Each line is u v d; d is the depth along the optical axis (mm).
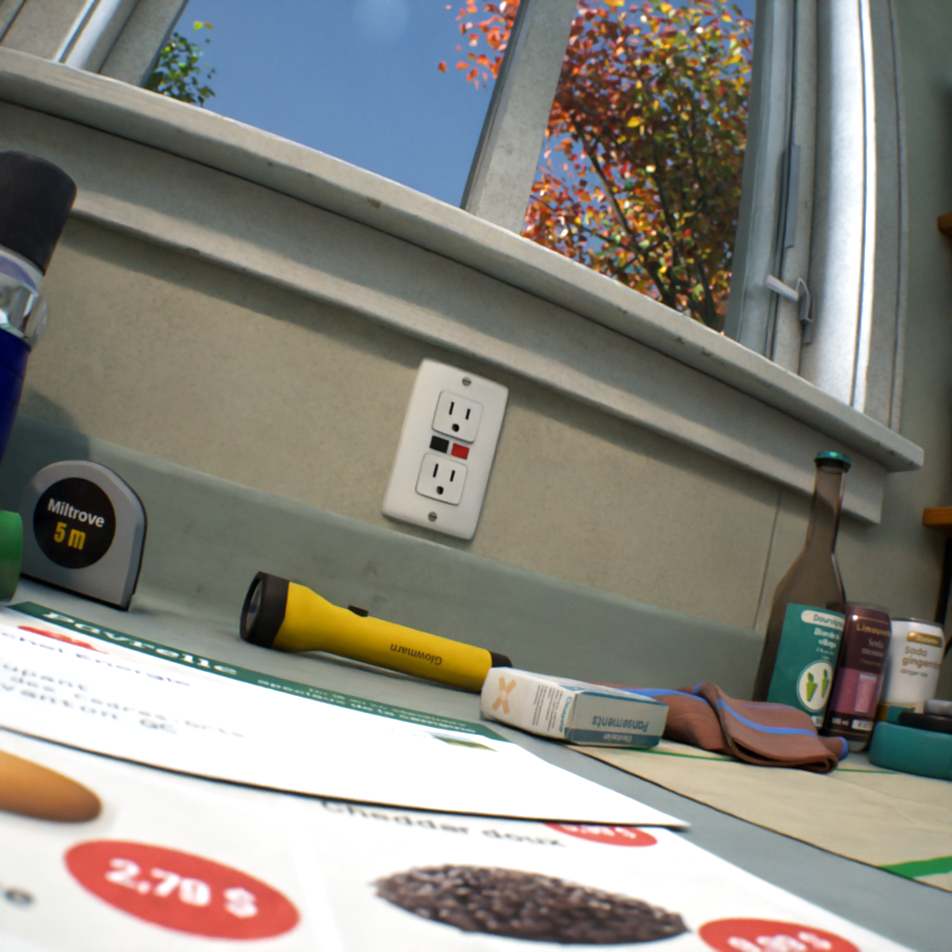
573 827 169
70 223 473
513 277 571
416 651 446
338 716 241
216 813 117
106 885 76
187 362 501
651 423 624
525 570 571
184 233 491
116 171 473
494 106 737
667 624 612
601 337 610
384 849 123
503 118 699
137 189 479
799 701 545
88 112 450
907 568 772
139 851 90
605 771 271
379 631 439
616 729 338
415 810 154
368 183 510
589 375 603
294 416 527
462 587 546
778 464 678
